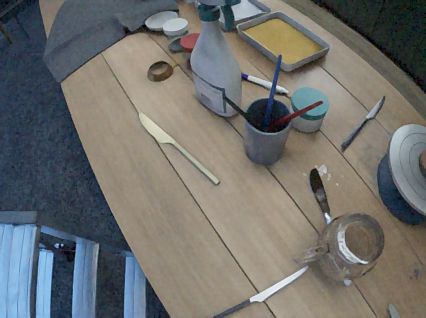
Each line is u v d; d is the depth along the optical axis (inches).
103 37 25.46
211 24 13.74
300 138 19.94
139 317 38.71
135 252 17.68
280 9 25.92
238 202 18.53
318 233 17.68
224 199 18.63
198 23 25.27
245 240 17.69
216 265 17.24
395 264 16.60
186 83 22.19
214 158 19.66
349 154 19.41
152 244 17.82
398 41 61.45
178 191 18.94
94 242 32.30
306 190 18.60
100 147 20.49
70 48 25.46
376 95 21.31
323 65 22.53
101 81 23.06
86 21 27.42
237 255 17.40
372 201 18.14
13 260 23.54
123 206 18.76
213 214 18.33
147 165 19.71
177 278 17.05
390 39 63.61
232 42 23.86
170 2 26.52
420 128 16.30
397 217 17.67
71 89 23.11
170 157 19.84
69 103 22.46
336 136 19.94
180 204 18.63
